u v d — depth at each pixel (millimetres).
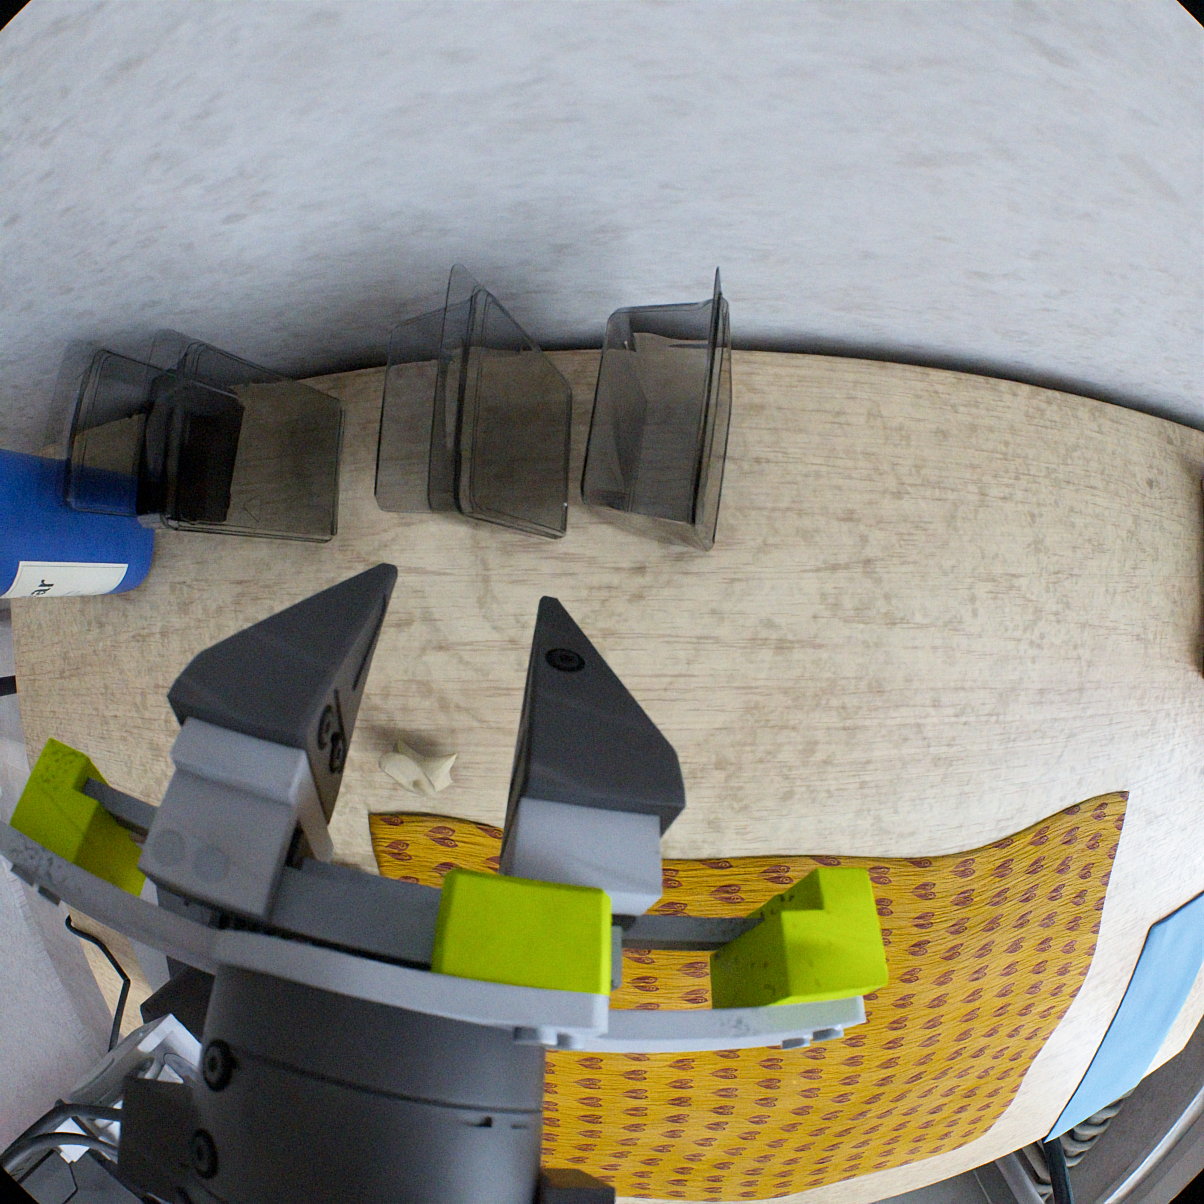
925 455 234
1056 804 234
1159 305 137
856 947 78
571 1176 58
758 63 88
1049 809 234
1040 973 235
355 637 105
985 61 66
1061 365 228
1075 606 231
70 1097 91
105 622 255
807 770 240
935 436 233
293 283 180
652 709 242
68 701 259
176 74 62
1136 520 227
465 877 70
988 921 236
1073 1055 234
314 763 87
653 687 242
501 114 108
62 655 258
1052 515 231
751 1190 247
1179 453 223
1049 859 233
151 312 171
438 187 138
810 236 163
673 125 114
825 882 87
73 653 258
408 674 246
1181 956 225
